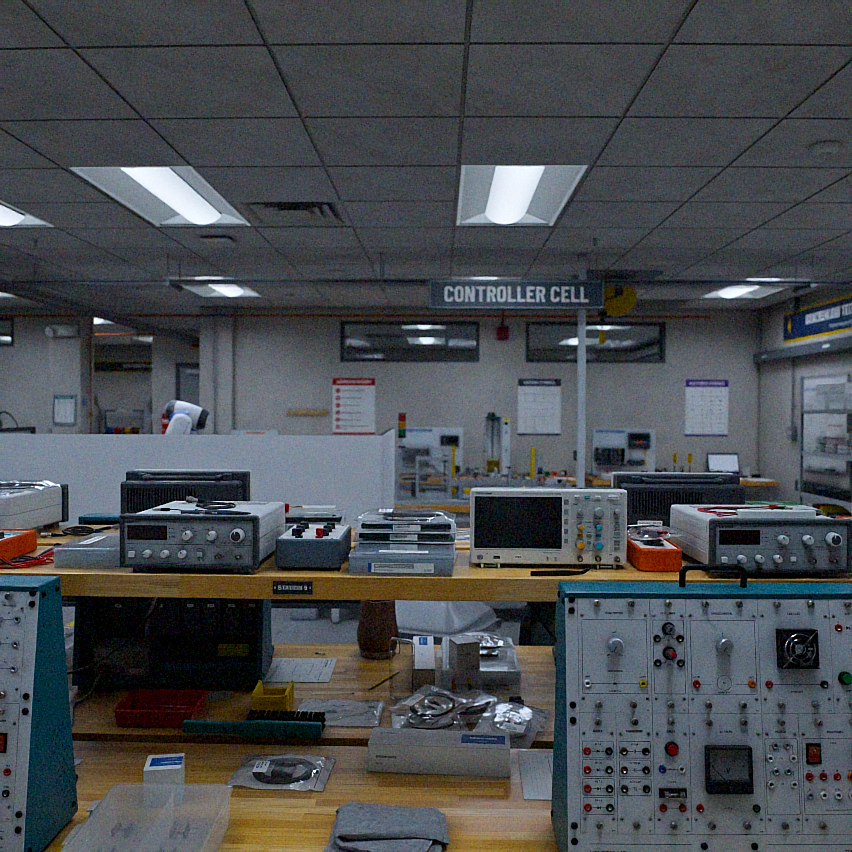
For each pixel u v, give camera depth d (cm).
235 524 151.9
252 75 265.6
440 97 284.1
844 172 367.3
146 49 246.0
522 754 176.6
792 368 768.5
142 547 152.7
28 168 368.6
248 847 138.5
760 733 127.7
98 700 208.5
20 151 343.2
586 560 159.0
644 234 501.3
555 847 139.0
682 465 859.7
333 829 143.3
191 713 190.8
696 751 127.5
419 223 476.0
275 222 478.0
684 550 167.6
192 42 241.4
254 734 185.8
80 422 860.6
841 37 234.5
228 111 297.9
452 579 150.4
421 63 256.1
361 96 283.5
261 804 153.9
